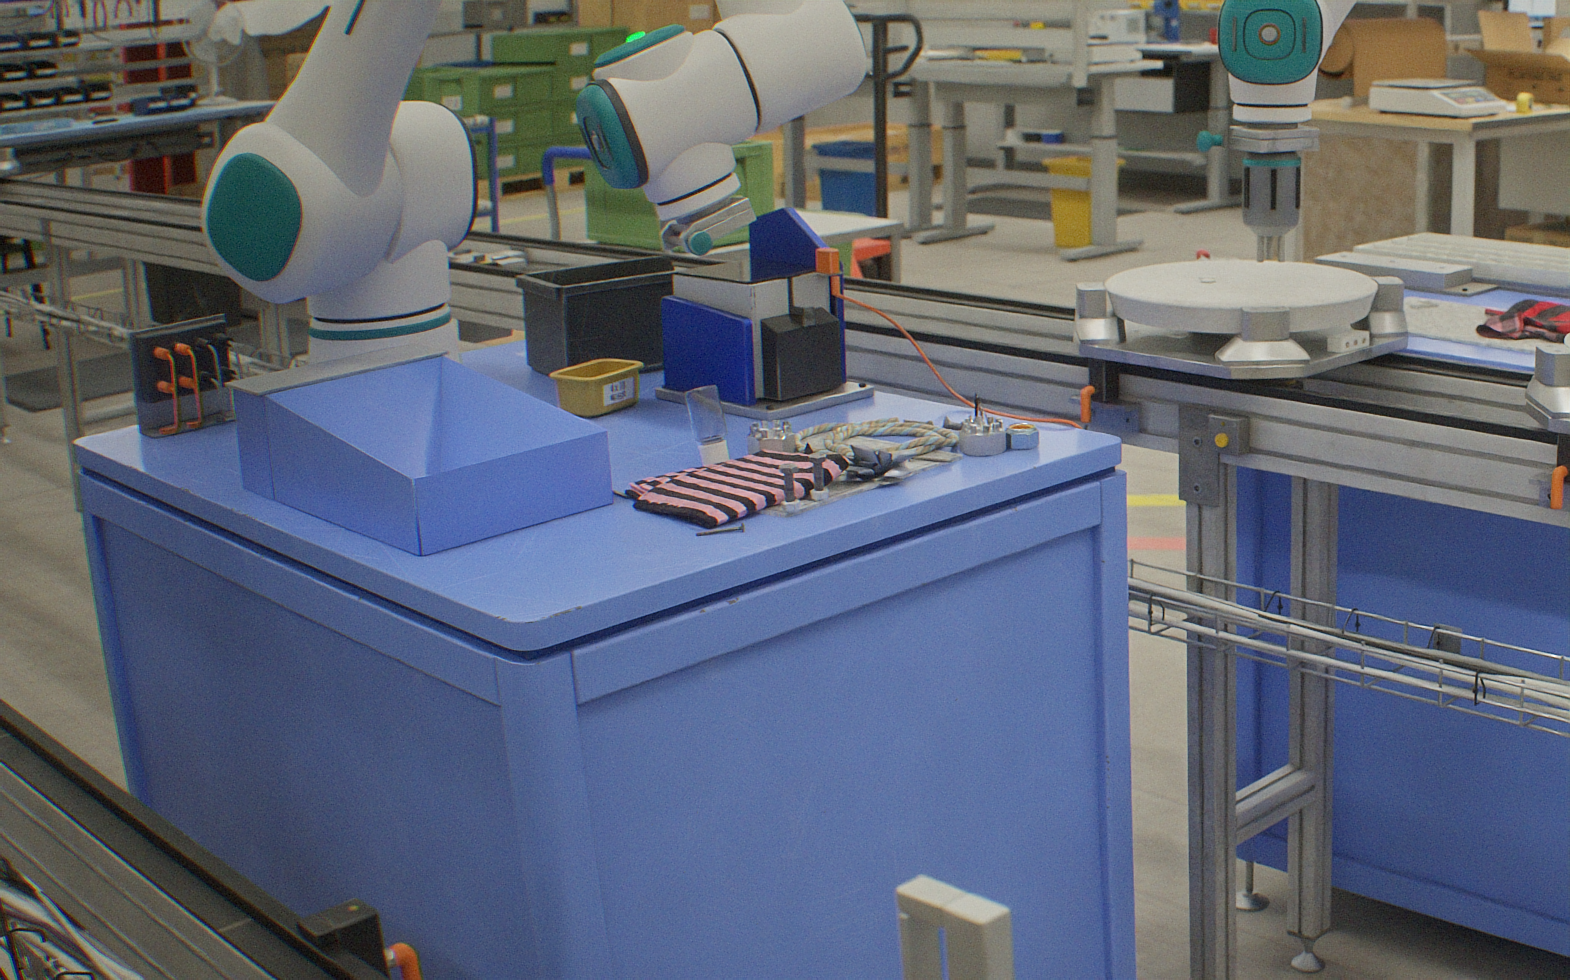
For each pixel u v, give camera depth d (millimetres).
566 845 1617
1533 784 2681
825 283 2342
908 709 1982
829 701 1886
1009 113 11666
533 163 11708
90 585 4259
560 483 1841
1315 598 2659
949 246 9510
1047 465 2083
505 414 1960
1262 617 2338
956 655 2031
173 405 2187
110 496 2062
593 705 1641
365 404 1941
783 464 1865
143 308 4741
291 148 2006
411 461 1960
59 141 6902
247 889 1016
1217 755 2518
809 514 1879
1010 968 821
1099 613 2207
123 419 4739
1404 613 2738
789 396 2284
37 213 4496
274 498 1881
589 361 2430
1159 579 4568
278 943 977
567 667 1595
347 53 1988
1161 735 3669
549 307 2421
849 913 1950
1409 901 2822
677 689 1721
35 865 1185
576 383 2238
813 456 1896
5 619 3993
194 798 2125
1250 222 2475
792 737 1851
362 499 1760
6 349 7170
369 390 1951
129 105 8718
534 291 2427
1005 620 2087
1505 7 7496
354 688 1785
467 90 8209
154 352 2119
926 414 2287
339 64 1992
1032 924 2202
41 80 6992
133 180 8819
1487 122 6233
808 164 10249
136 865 1048
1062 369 2517
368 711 1777
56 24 7144
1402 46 6782
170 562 2014
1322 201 8126
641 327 2474
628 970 1710
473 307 3265
